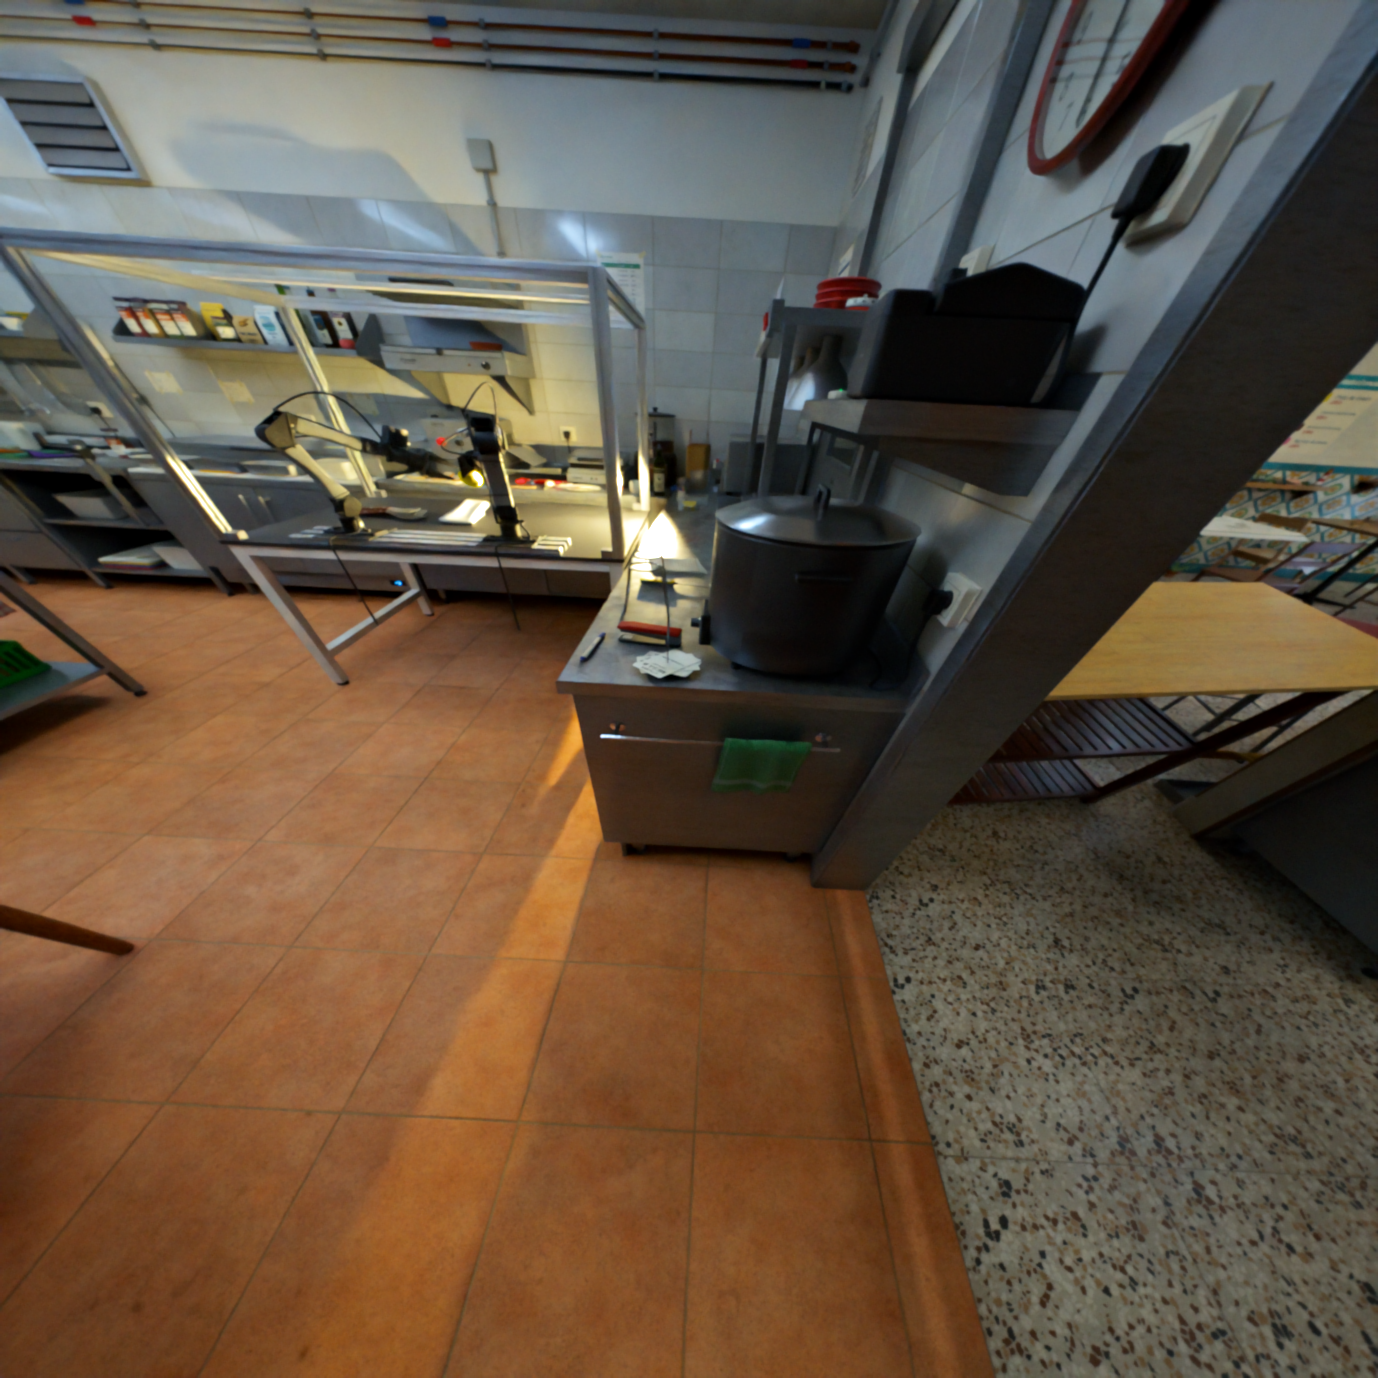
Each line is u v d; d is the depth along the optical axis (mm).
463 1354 687
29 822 1436
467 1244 774
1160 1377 699
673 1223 805
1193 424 442
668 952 1197
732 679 872
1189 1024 1113
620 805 1177
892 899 1358
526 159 1911
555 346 2379
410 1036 1016
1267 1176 893
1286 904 1409
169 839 1409
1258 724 1231
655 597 1205
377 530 1652
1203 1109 976
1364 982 1220
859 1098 963
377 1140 875
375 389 2557
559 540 1720
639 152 1884
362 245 2124
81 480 2771
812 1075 993
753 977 1155
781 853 1476
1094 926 1317
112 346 2456
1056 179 593
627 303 1422
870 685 865
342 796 1587
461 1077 960
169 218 2083
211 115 1857
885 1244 797
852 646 820
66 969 1094
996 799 1614
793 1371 688
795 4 1565
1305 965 1251
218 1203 799
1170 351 406
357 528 1625
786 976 1161
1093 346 504
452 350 2118
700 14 1629
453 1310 719
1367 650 1066
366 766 1715
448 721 1967
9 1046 967
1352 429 3564
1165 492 489
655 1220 807
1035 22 643
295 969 1119
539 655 2491
